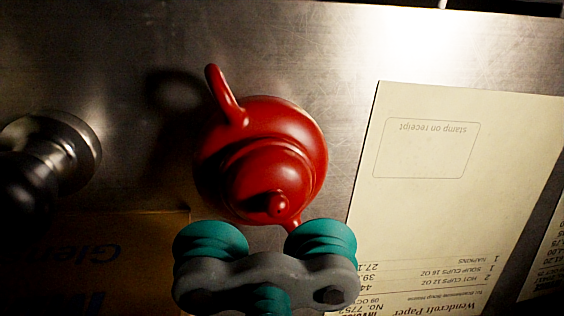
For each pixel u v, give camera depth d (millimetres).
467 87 263
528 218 345
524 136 295
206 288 114
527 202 332
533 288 400
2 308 157
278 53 222
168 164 239
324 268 115
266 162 176
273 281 114
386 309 357
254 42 216
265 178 176
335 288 115
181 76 216
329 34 224
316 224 133
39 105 205
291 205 186
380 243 313
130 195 243
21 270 182
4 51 189
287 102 205
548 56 266
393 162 277
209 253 120
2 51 189
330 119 250
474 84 263
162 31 202
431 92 256
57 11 187
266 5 208
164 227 231
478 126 279
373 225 302
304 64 229
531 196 329
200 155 198
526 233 355
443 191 302
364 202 288
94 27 194
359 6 220
